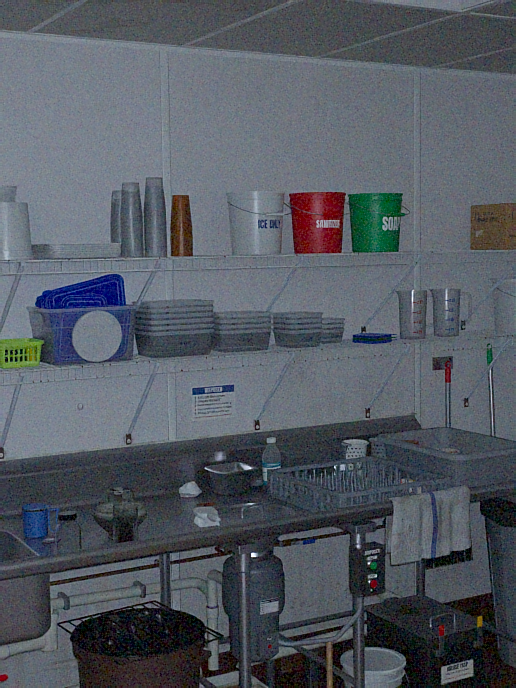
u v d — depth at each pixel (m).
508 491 4.000
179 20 3.679
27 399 3.957
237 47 4.191
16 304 3.910
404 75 4.683
